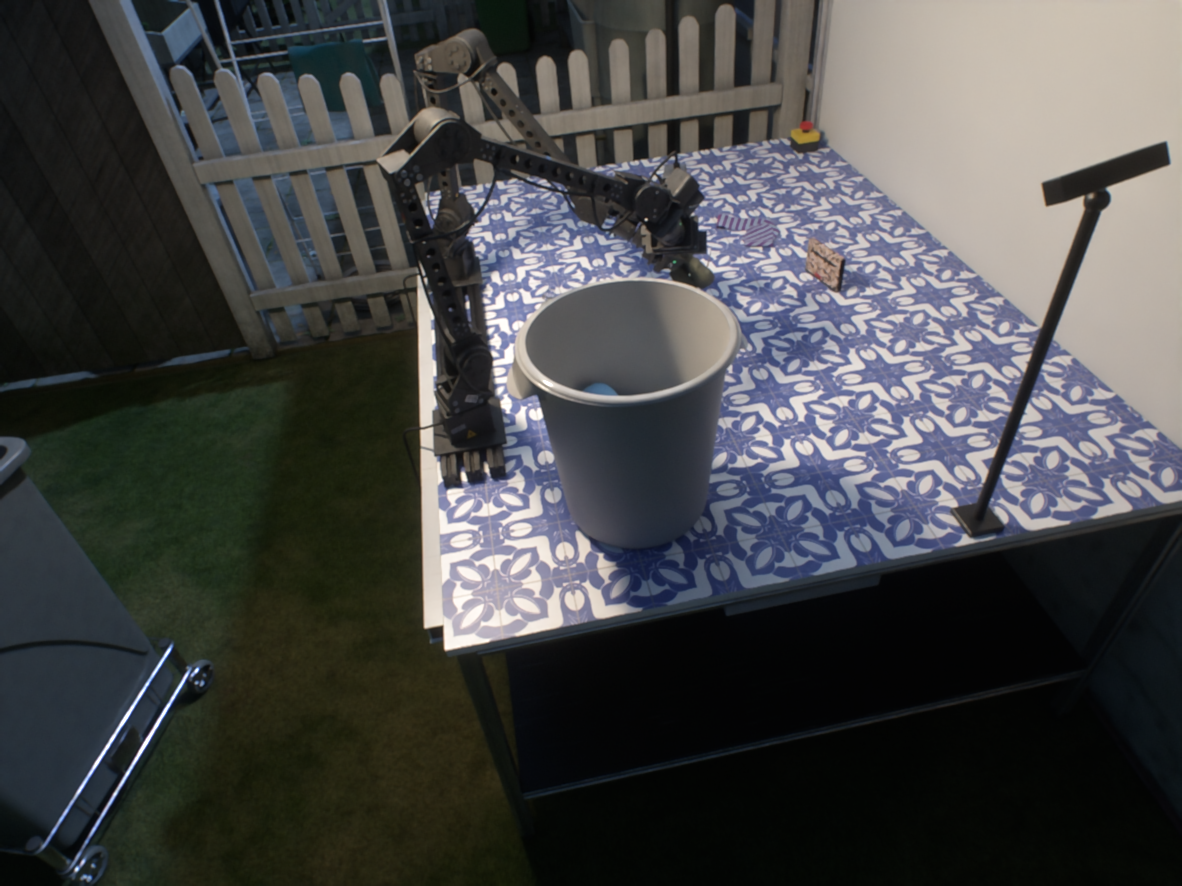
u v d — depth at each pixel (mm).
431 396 1631
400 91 2616
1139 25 1266
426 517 1364
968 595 1768
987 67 1649
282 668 2036
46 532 1495
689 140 2882
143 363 3204
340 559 2308
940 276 1820
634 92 3110
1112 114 1351
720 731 1571
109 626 1665
